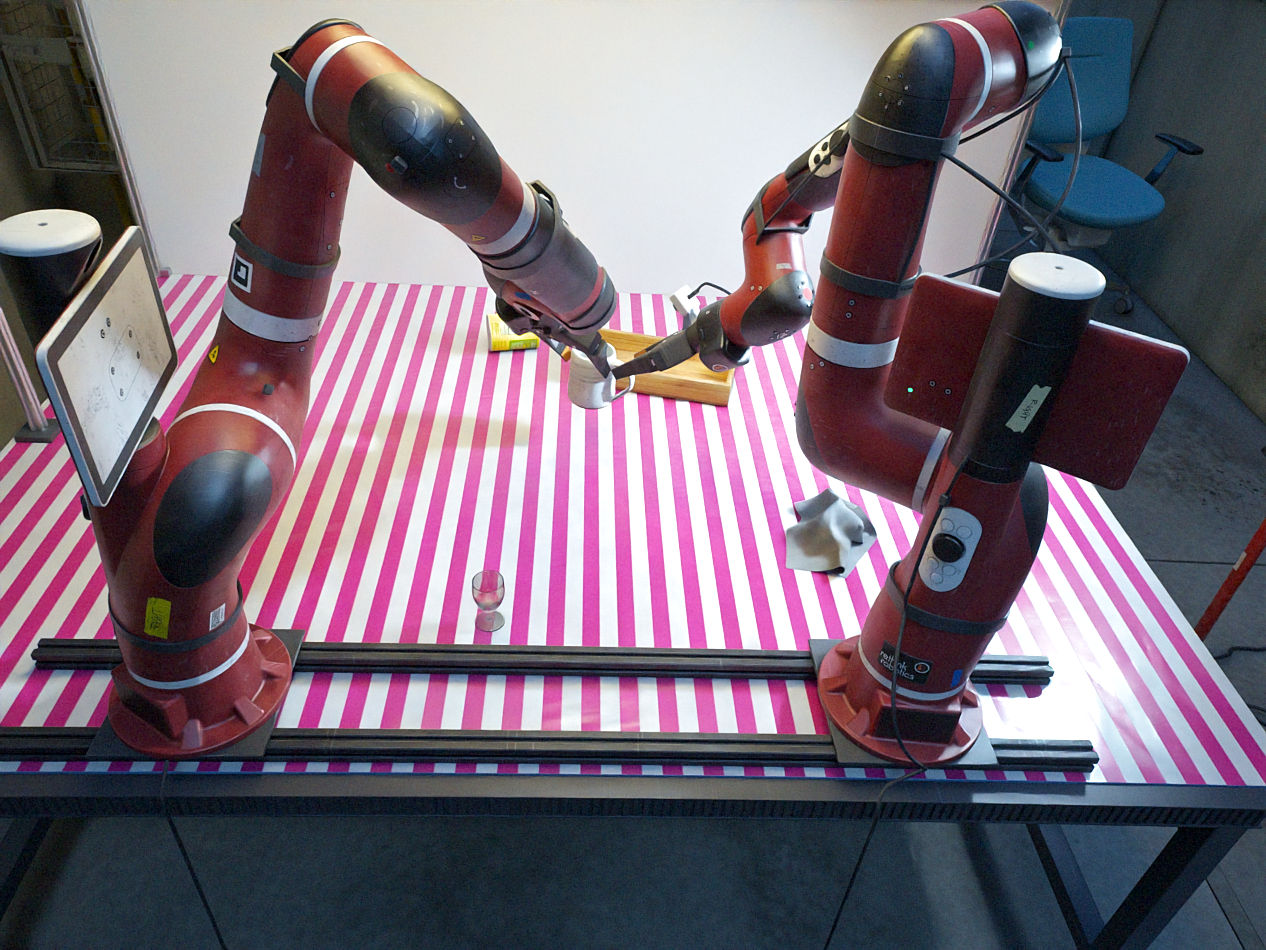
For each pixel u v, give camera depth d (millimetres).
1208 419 3291
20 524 1430
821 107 1917
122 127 1908
